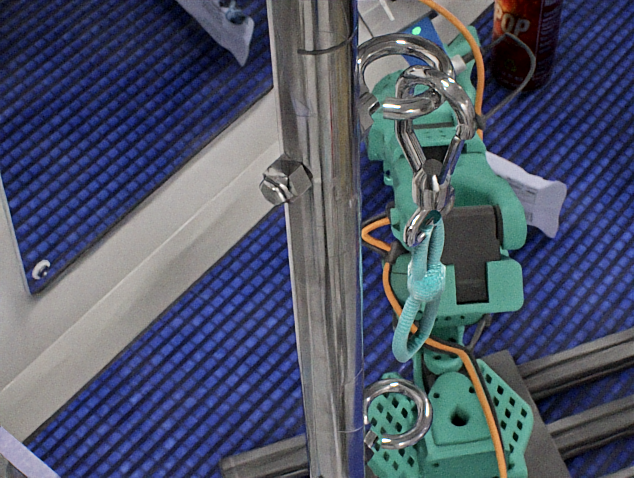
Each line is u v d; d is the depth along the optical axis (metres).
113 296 0.936
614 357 0.841
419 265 0.386
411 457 0.776
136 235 0.911
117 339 0.971
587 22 1.072
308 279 0.356
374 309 0.899
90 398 0.864
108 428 0.848
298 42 0.285
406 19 0.757
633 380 0.854
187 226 0.971
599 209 0.946
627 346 0.846
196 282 0.920
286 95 0.301
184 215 0.956
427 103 0.333
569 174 0.970
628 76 1.031
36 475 0.318
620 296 0.898
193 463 0.829
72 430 0.849
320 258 0.347
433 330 0.764
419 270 0.388
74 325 0.913
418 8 0.756
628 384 0.852
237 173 0.989
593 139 0.990
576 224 0.939
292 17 0.280
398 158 0.716
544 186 0.891
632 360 0.853
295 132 0.310
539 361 0.842
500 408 0.794
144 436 0.844
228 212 1.010
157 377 0.871
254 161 1.003
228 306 0.905
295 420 0.846
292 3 0.276
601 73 1.034
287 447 0.810
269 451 0.809
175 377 0.870
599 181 0.963
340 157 0.317
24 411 0.916
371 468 0.789
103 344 0.958
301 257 0.350
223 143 0.938
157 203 0.908
